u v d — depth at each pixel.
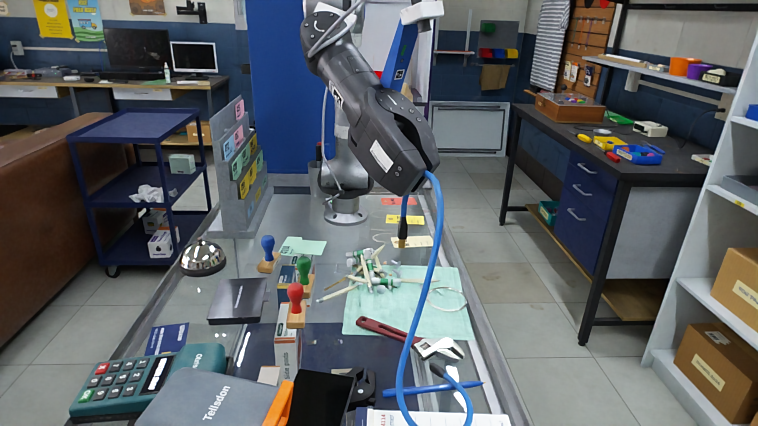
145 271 2.511
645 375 1.906
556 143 3.565
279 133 1.288
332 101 1.258
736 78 1.718
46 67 4.175
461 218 3.271
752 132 1.528
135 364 0.571
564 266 2.700
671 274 1.963
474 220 3.247
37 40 4.077
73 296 2.283
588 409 1.734
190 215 2.934
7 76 3.855
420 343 0.668
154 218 2.637
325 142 1.306
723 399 1.597
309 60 0.607
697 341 1.711
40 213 1.975
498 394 0.626
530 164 4.079
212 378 0.379
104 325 2.089
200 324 2.117
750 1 1.834
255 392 0.372
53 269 2.072
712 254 1.726
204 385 0.372
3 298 1.767
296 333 0.883
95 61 4.175
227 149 0.912
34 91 3.702
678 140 2.152
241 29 4.130
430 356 0.653
